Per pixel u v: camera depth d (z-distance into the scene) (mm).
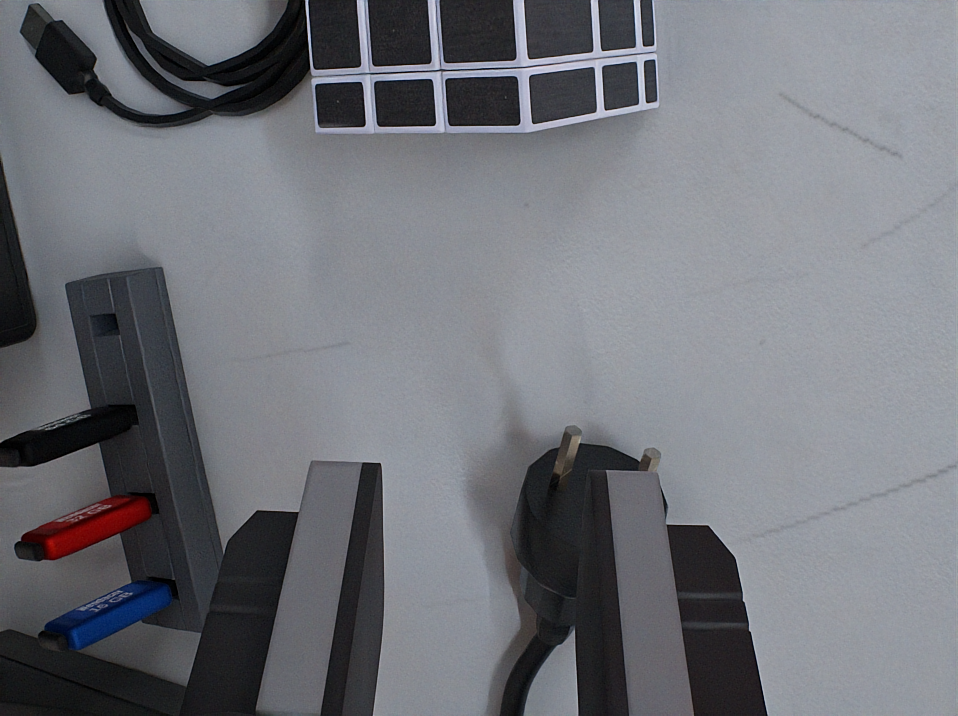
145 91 413
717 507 329
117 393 431
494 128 271
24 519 513
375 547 129
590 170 327
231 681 109
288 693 102
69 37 420
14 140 459
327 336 391
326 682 103
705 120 306
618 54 294
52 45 422
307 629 109
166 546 436
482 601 381
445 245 358
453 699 398
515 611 375
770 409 314
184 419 432
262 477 423
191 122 400
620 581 115
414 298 369
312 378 399
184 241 418
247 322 410
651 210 320
